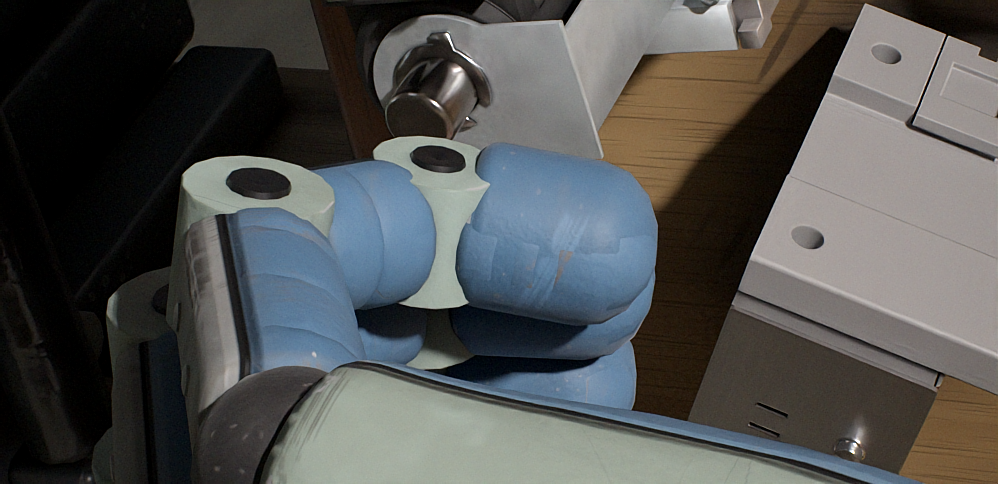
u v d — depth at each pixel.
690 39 0.439
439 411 0.145
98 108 0.941
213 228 0.172
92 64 0.934
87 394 0.723
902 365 0.431
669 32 0.440
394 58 0.405
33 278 0.693
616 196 0.188
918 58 0.479
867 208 0.445
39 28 0.929
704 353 0.577
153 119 0.947
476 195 0.187
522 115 0.403
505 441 0.143
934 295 0.432
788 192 0.444
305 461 0.144
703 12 0.434
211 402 0.155
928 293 0.432
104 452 0.204
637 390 0.593
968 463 0.569
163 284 0.195
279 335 0.157
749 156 0.534
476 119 0.407
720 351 0.441
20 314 0.697
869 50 0.478
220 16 1.407
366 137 0.549
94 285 0.867
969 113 0.471
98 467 0.202
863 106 0.473
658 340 0.580
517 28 0.392
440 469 0.142
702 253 0.557
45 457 0.731
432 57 0.401
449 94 0.395
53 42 0.920
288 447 0.145
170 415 0.177
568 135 0.402
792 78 0.516
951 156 0.467
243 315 0.160
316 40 1.365
